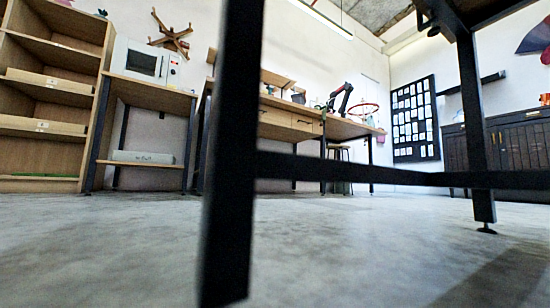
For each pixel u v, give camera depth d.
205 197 0.147
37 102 1.286
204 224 0.137
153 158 1.248
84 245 0.308
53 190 1.075
